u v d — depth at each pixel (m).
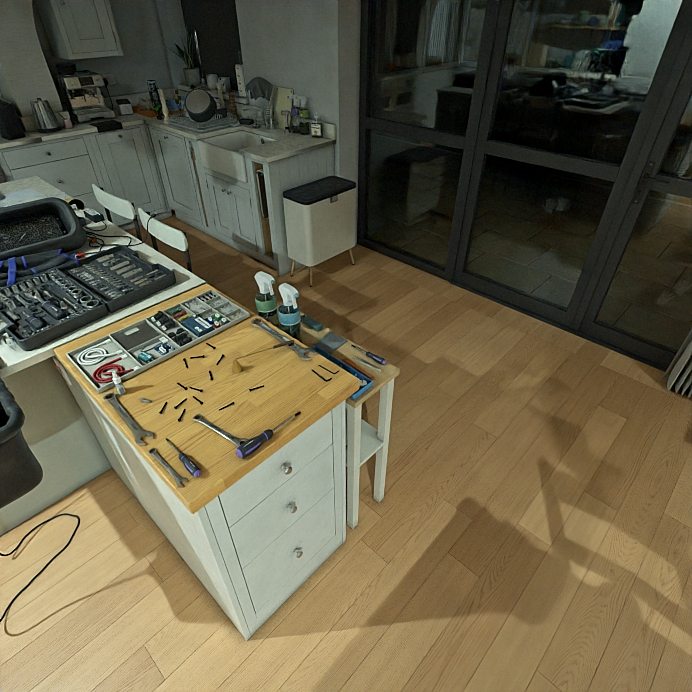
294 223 3.216
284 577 1.573
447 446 2.245
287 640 1.575
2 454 1.118
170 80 4.502
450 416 2.404
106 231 2.074
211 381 1.282
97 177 3.857
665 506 1.983
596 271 2.712
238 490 1.137
